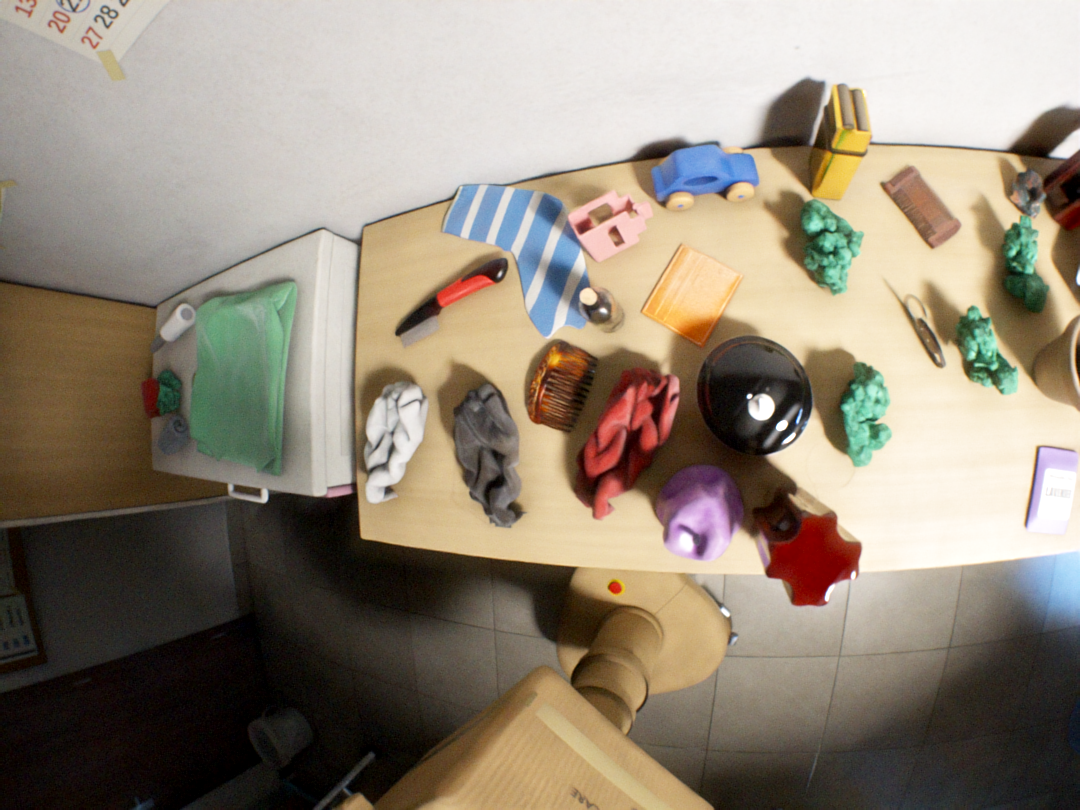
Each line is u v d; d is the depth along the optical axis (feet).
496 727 1.357
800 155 1.432
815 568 0.993
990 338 1.040
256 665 6.674
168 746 4.556
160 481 3.103
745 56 1.053
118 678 4.154
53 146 0.920
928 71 0.892
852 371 1.379
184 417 2.664
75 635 3.700
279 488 2.204
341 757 6.065
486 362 1.892
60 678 3.270
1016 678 2.757
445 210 1.995
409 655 5.448
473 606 5.092
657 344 1.639
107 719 3.762
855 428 1.237
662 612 3.485
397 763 5.589
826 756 3.535
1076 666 2.408
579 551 1.729
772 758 3.759
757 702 3.884
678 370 1.609
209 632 5.862
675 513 1.257
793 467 1.452
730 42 1.004
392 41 1.001
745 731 3.901
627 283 1.682
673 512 1.264
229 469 2.404
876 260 1.339
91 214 1.471
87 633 3.885
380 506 2.090
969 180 1.167
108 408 2.656
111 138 1.038
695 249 1.580
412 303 2.043
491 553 1.867
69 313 2.287
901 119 1.171
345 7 0.838
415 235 2.053
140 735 4.174
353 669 5.850
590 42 1.061
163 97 0.957
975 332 1.058
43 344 2.091
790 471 1.456
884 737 3.311
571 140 1.598
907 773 3.129
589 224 1.589
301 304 2.163
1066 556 2.659
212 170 1.462
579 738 1.512
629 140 1.589
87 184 1.236
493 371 1.879
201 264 2.435
